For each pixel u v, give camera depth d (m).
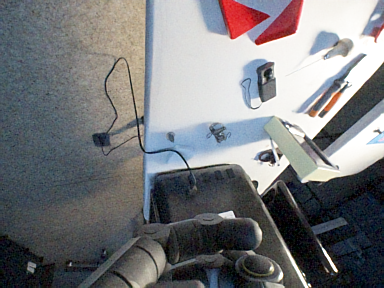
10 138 1.067
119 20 0.803
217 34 0.339
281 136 0.534
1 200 1.431
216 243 0.130
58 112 1.033
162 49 0.332
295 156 0.494
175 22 0.306
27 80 0.872
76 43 0.820
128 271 0.084
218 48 0.360
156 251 0.104
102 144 1.181
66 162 1.329
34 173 1.320
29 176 1.327
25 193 1.449
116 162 1.480
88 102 1.041
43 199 1.567
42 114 1.015
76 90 0.972
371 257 5.408
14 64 0.811
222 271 0.131
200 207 0.536
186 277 0.124
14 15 0.697
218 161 0.670
